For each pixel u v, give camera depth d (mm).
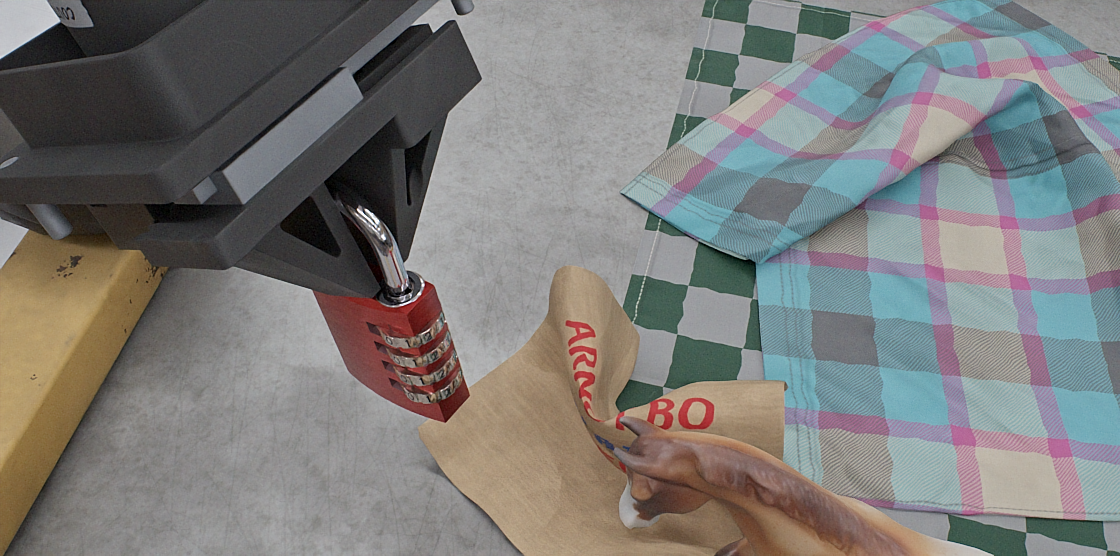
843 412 495
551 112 635
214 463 469
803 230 554
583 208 582
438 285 542
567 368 433
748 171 596
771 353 516
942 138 575
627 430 412
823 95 650
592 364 431
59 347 456
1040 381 511
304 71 214
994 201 593
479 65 663
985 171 608
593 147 616
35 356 453
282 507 455
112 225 247
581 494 462
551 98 644
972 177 599
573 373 427
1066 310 542
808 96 649
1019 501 467
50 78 205
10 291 476
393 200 257
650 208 580
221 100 202
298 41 217
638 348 509
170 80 193
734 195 580
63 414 458
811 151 610
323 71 218
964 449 484
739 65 671
